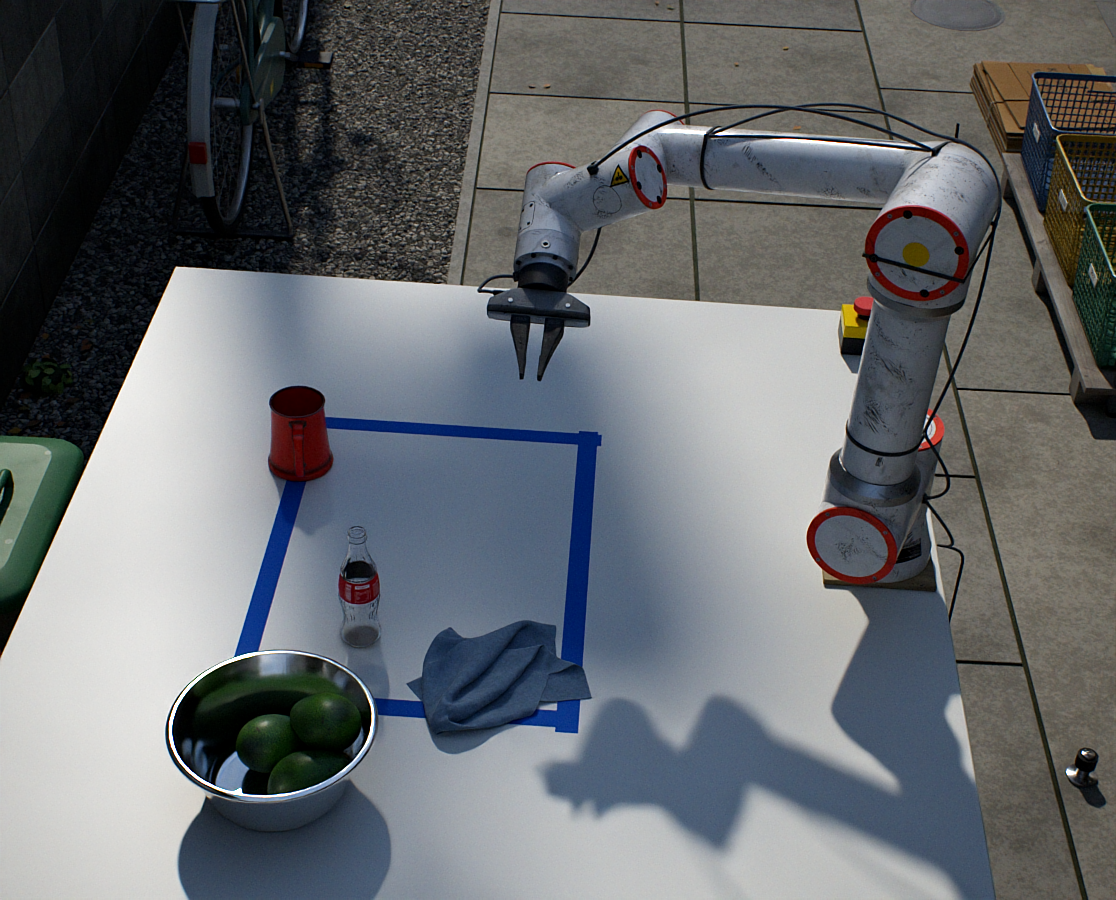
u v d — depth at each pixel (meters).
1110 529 3.837
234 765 2.102
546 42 5.705
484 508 2.508
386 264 4.583
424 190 4.902
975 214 1.970
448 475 2.565
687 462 2.615
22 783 2.067
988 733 3.333
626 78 5.519
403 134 5.153
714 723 2.193
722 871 2.009
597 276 4.575
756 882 1.999
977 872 2.024
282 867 1.986
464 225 4.750
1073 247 4.423
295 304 2.908
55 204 4.355
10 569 2.738
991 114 5.332
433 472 2.569
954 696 2.250
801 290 4.565
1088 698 3.419
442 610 2.335
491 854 2.014
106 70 4.757
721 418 2.707
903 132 5.305
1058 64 5.513
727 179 2.193
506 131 5.198
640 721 2.190
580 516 2.503
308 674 2.114
